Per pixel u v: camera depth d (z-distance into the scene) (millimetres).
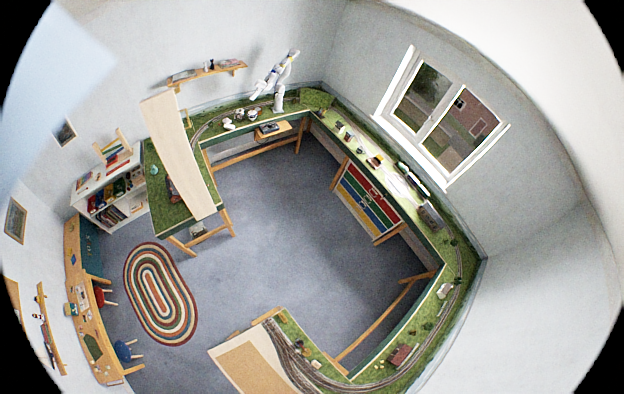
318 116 2146
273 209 2282
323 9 1455
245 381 659
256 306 1619
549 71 151
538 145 733
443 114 1549
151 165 1166
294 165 2744
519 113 797
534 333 306
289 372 761
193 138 1531
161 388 662
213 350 726
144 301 1202
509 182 1080
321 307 1770
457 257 1514
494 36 312
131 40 606
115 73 689
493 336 600
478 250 1519
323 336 1586
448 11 416
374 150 2049
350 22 1614
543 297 424
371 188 1989
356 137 2091
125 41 567
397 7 1008
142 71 896
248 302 1620
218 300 1538
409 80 1668
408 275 2191
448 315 1151
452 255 1518
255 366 740
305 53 1916
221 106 1814
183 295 1430
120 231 1473
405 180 1904
